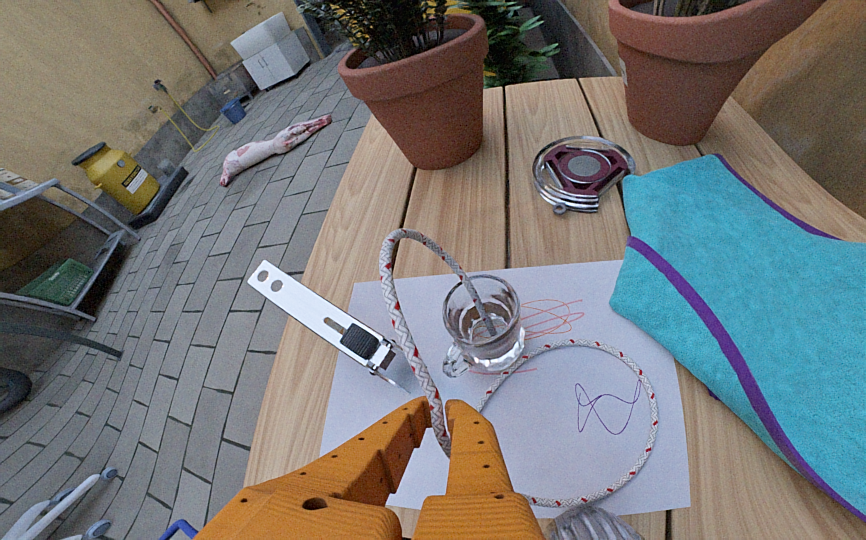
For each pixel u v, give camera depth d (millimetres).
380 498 76
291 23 3111
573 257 227
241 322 1443
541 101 340
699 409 153
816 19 222
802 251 160
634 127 277
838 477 114
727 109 262
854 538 108
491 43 646
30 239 2045
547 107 330
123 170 2274
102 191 2467
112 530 1046
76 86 2300
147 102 2813
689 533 122
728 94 192
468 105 259
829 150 208
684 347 155
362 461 74
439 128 267
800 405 128
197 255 1920
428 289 247
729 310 165
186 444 1177
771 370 141
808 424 124
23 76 2111
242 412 1182
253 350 1330
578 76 1238
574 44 1161
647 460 149
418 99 235
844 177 200
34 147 2094
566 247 233
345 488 62
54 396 1738
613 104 306
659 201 206
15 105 2063
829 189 208
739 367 127
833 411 124
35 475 1361
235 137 2968
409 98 233
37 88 2144
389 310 103
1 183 1957
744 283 167
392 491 82
